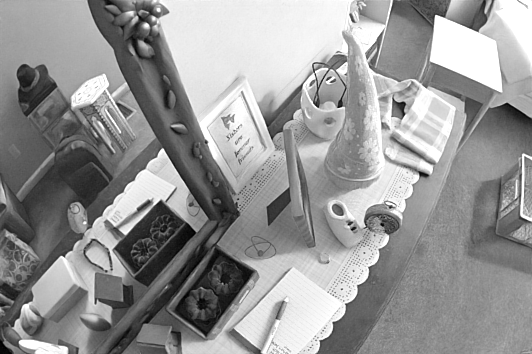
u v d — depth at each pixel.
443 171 0.719
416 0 2.505
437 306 1.152
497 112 1.851
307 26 0.775
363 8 1.549
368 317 0.523
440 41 1.331
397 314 1.153
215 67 0.543
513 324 1.005
